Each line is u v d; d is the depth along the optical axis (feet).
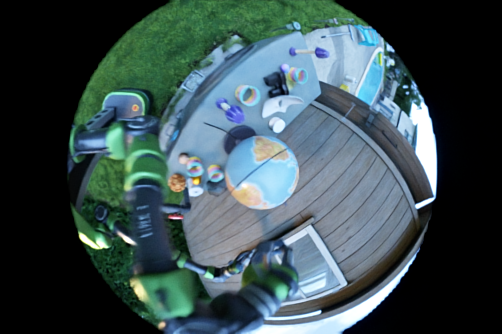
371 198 1.139
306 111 2.494
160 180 0.368
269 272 0.330
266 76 0.969
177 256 1.003
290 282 0.254
